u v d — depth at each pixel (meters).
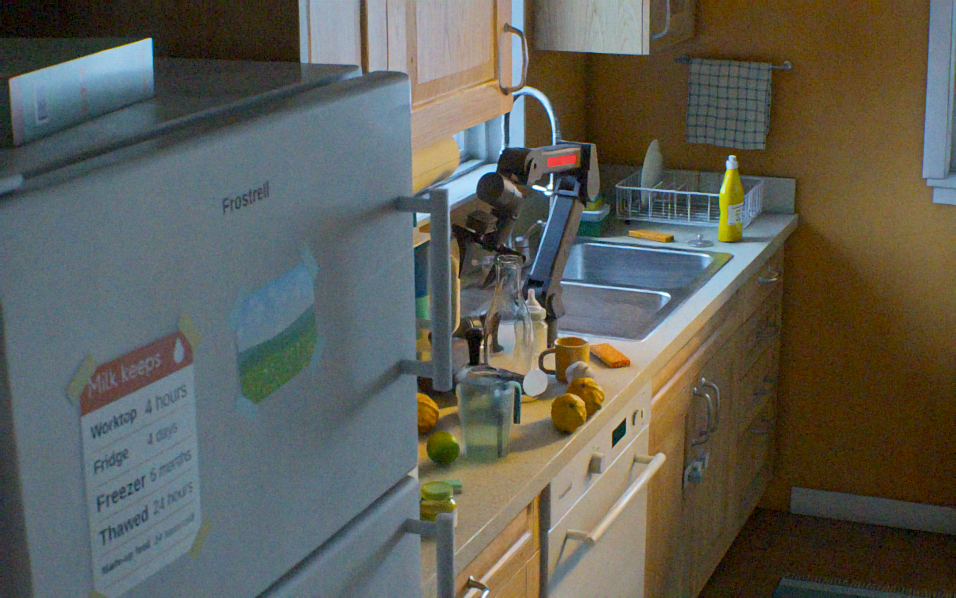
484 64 3.082
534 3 4.143
